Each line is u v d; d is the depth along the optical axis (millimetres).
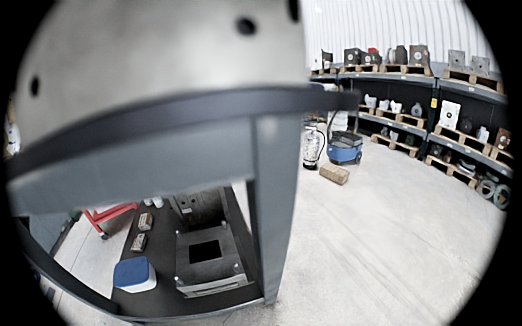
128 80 64
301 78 107
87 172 81
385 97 2382
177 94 66
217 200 720
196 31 69
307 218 1004
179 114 70
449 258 312
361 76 2342
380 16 1722
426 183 1070
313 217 1005
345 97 106
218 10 67
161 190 119
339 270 596
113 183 97
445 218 586
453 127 942
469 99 706
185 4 57
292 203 192
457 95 907
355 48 2257
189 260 408
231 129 124
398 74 1603
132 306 258
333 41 3278
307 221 977
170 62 71
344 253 688
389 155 1843
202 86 85
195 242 496
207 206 712
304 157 1655
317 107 100
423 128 1511
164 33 62
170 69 73
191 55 74
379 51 2182
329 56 3294
